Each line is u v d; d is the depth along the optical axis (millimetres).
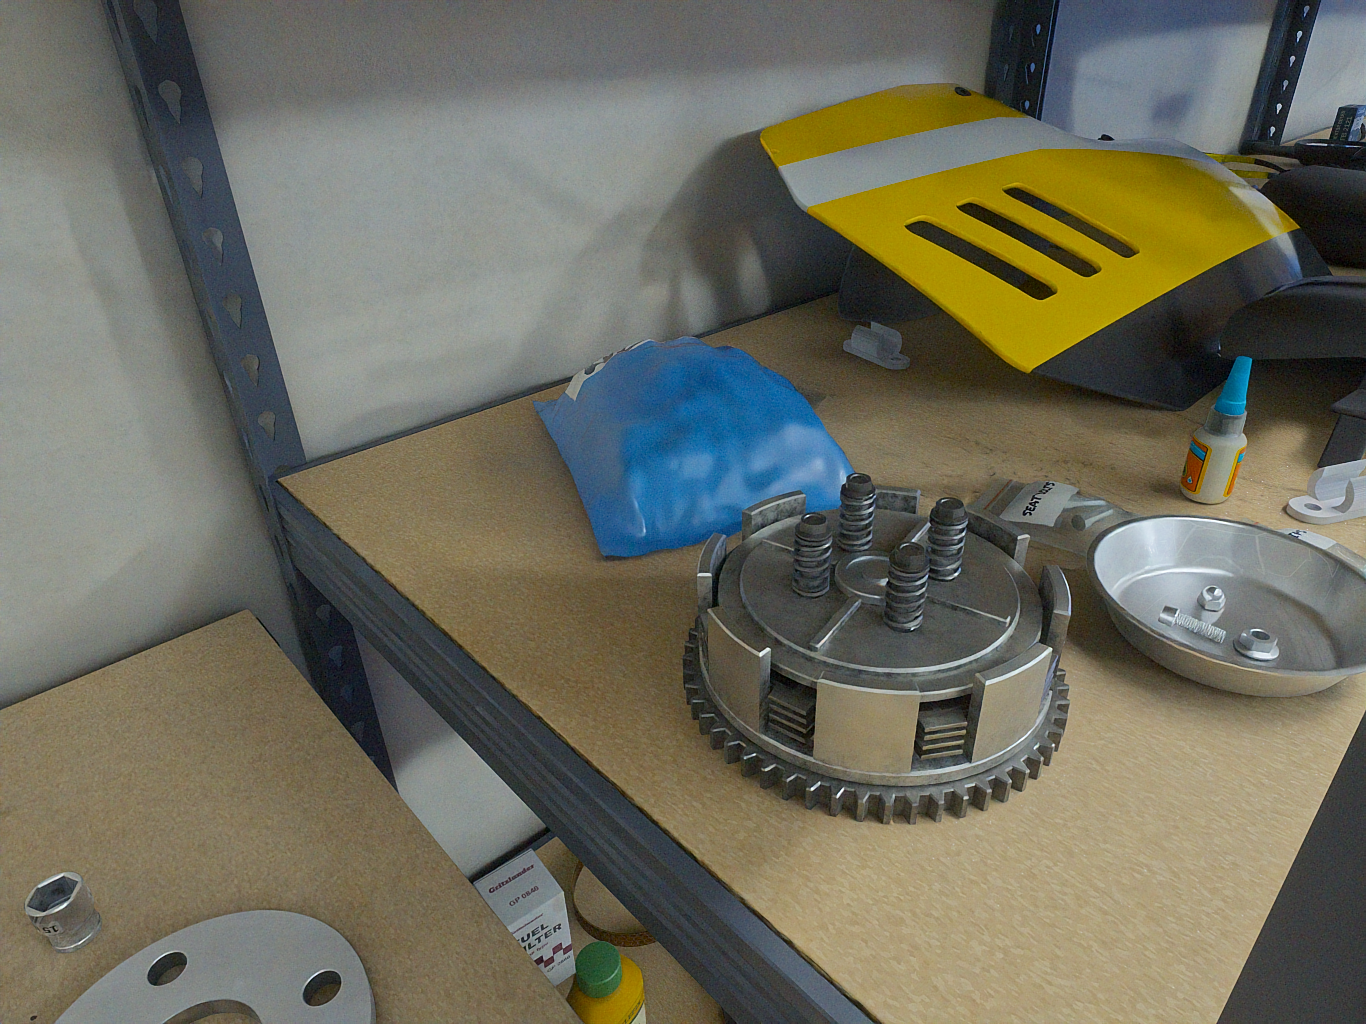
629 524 477
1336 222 902
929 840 305
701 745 347
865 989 260
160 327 511
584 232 688
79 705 505
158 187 486
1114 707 359
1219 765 331
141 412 520
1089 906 281
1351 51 1829
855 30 814
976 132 781
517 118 616
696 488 487
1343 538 464
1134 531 429
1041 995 256
